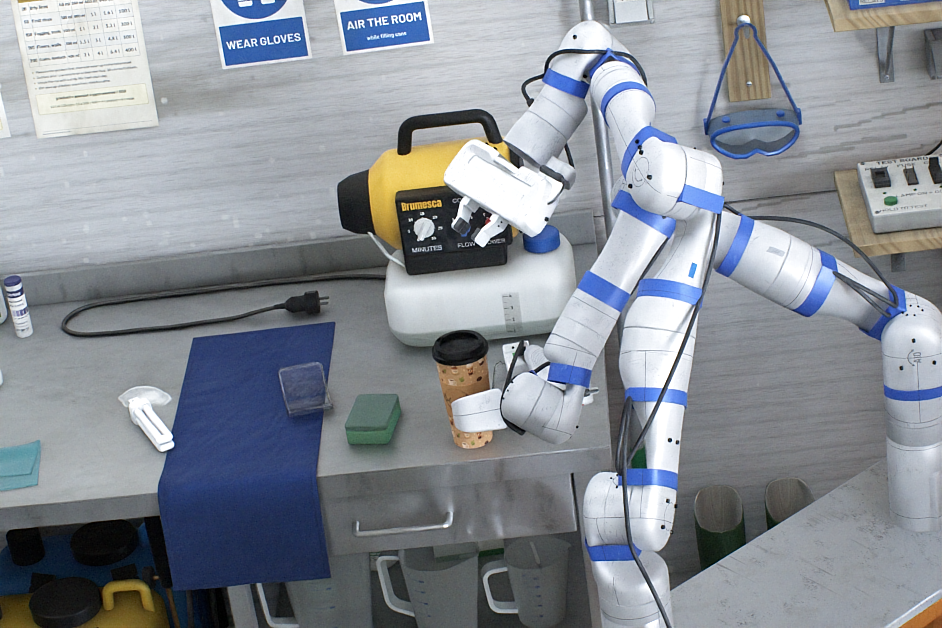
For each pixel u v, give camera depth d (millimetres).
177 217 4177
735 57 4010
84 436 3803
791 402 4330
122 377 3956
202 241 4198
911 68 4033
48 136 4107
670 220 3276
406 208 3774
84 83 4062
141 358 4004
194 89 4068
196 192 4155
